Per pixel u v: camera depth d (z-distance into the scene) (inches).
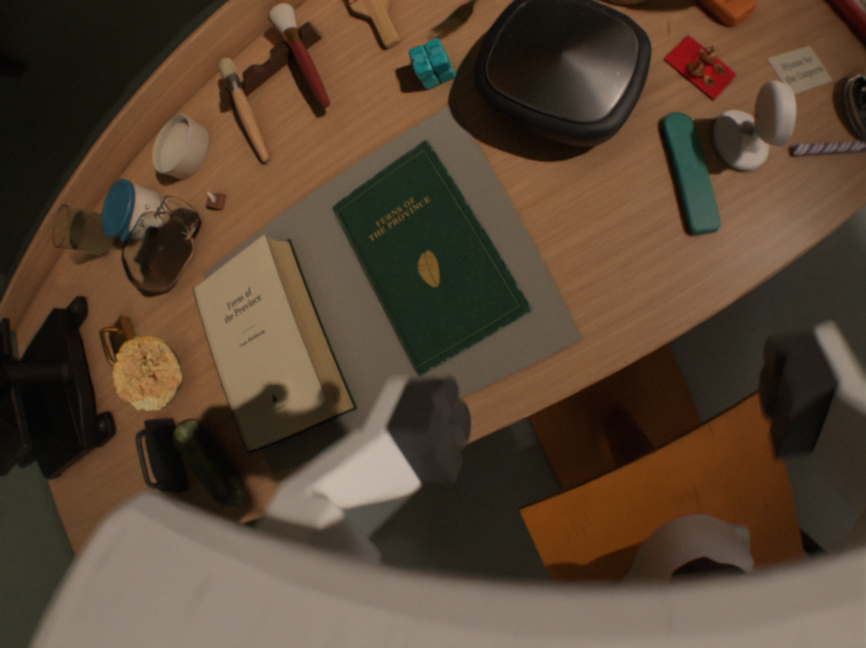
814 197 13.12
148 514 2.60
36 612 20.47
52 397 25.91
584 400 48.14
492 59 15.77
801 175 13.36
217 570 2.00
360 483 3.08
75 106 20.24
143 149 26.24
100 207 27.78
